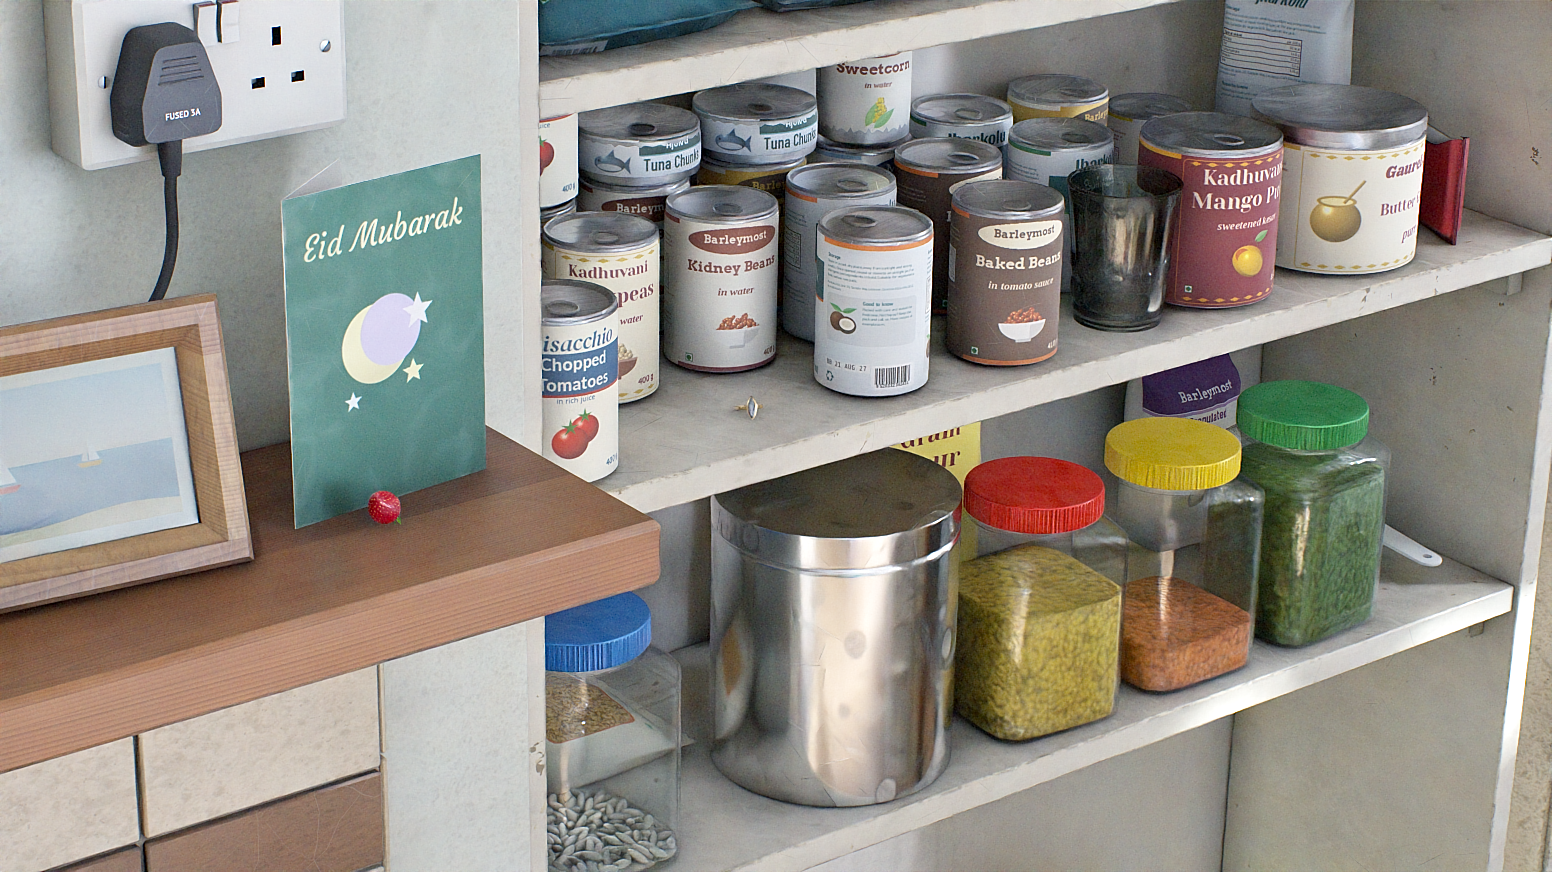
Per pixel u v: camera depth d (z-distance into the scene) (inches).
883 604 82.36
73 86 59.27
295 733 67.13
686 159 82.86
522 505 62.98
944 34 76.89
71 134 59.88
